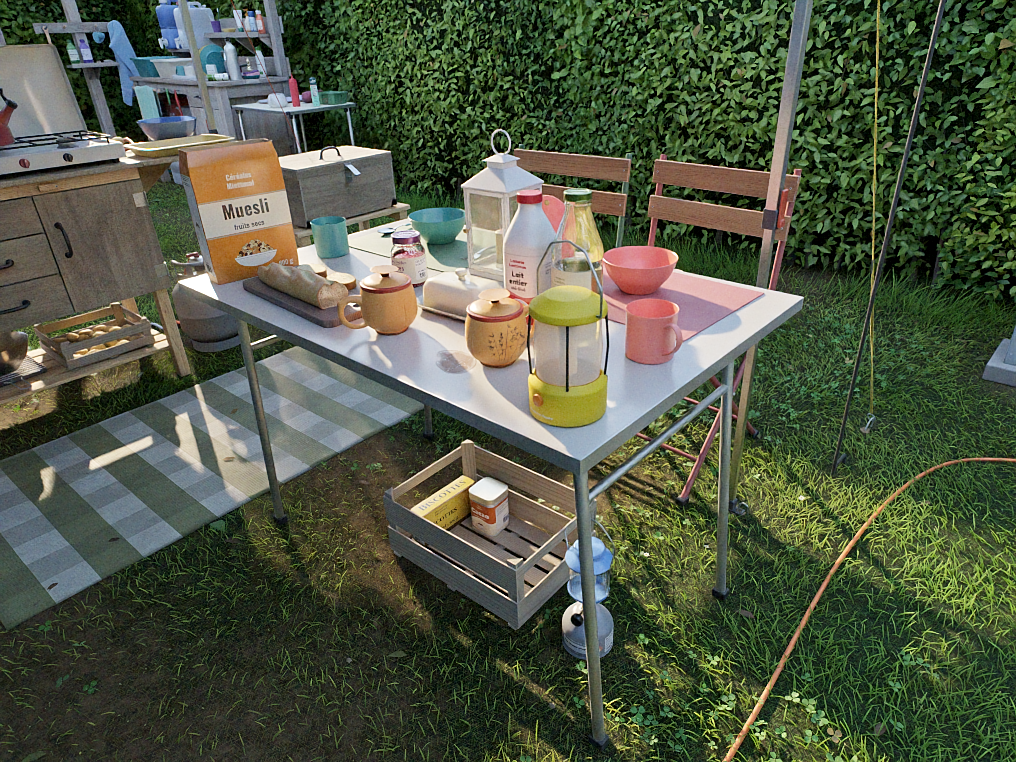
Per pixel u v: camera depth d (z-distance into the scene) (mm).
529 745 1259
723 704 1327
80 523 1887
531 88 4183
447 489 1789
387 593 1614
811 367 2554
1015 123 2717
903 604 1534
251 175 1437
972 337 2731
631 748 1254
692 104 3371
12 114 2318
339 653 1466
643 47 3512
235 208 1439
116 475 2084
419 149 4904
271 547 1772
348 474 2048
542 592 1530
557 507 1831
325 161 2957
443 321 1253
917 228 3073
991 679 1361
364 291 1167
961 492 1875
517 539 1750
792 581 1592
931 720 1287
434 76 4393
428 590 1618
